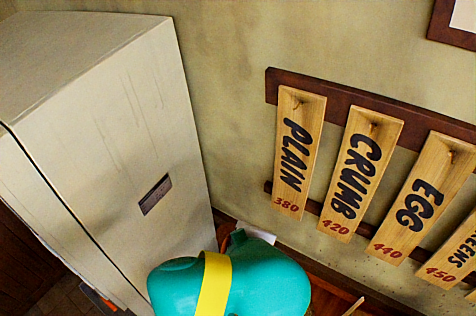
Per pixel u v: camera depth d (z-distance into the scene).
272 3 0.353
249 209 0.725
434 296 0.435
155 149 0.540
